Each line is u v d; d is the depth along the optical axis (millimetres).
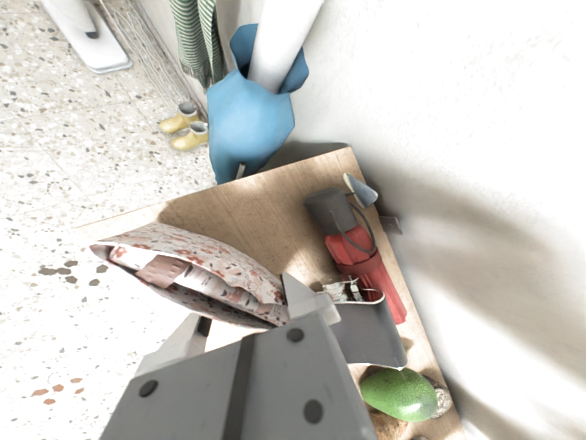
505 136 136
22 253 840
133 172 943
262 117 199
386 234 309
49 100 810
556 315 172
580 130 109
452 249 223
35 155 816
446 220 209
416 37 145
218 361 83
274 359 78
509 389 274
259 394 68
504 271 188
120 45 847
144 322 1043
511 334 221
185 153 1011
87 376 983
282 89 234
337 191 193
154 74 923
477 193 170
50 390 936
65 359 941
